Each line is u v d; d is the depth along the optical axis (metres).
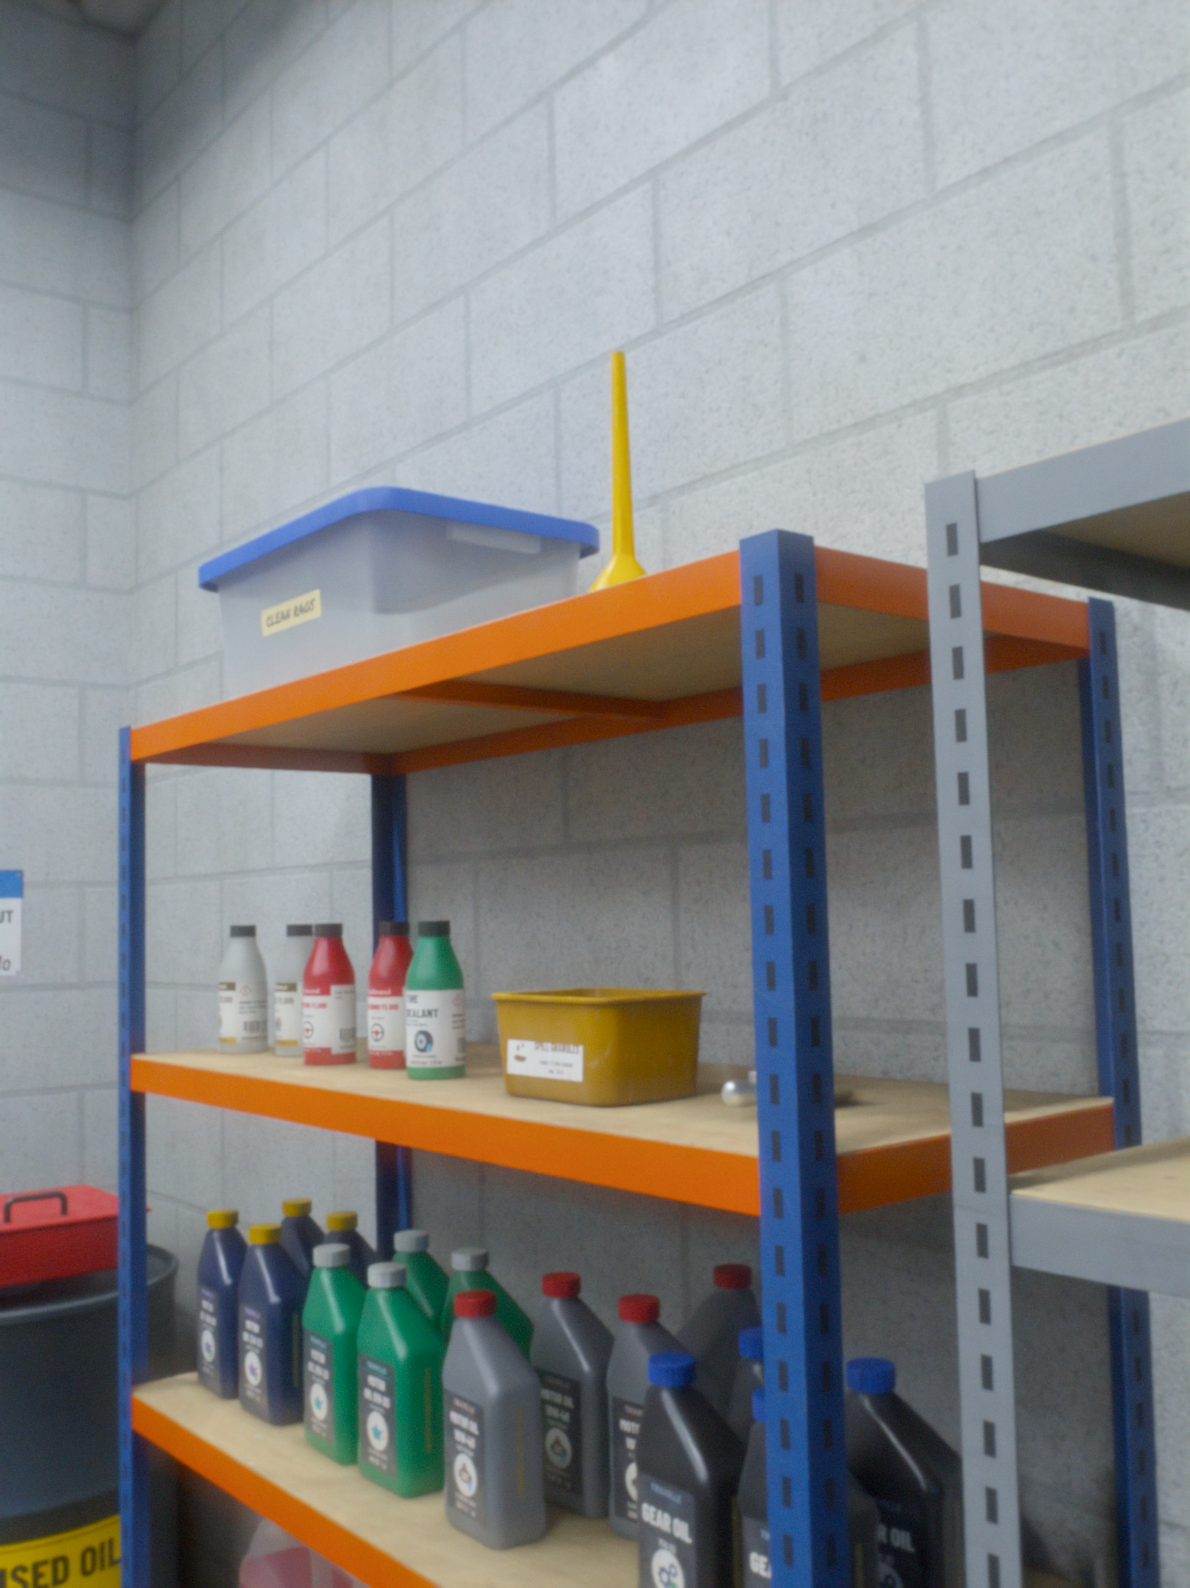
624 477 1.378
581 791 1.839
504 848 1.964
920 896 1.422
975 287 1.394
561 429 1.898
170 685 2.855
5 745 2.862
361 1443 1.541
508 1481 1.361
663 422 1.742
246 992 1.877
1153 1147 0.983
